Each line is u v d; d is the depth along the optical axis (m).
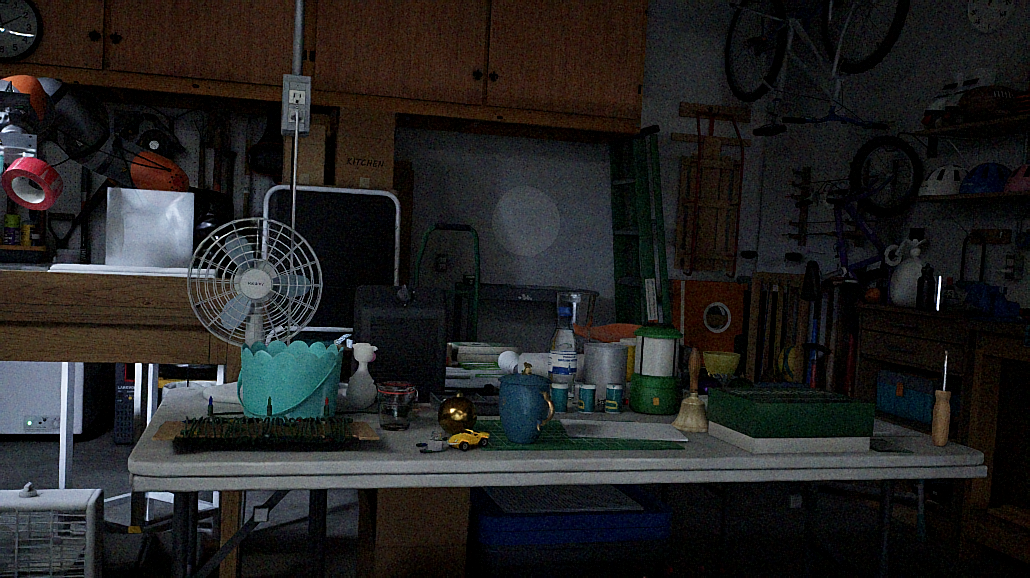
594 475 1.501
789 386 2.231
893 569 3.284
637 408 1.940
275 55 4.607
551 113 5.023
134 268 2.121
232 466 1.349
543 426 1.564
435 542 2.371
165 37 4.470
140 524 2.858
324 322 4.360
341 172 4.473
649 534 2.494
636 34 5.090
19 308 1.952
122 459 4.250
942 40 4.509
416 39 4.781
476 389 2.102
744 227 6.087
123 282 2.002
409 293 1.931
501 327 5.704
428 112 4.850
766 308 5.436
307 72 4.682
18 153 2.224
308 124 1.984
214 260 4.316
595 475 1.502
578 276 5.811
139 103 5.048
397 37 4.756
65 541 2.392
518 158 5.659
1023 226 3.987
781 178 5.868
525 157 5.670
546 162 5.706
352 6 4.687
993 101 3.875
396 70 4.766
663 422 1.848
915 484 3.969
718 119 5.966
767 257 5.995
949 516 3.690
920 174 4.562
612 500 2.603
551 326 5.787
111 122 5.030
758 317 5.558
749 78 6.023
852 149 5.169
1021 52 4.033
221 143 5.082
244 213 5.184
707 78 5.946
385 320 1.902
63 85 2.705
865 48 5.089
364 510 2.508
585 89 5.036
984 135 4.133
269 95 4.638
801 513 1.988
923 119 4.181
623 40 5.073
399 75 4.772
